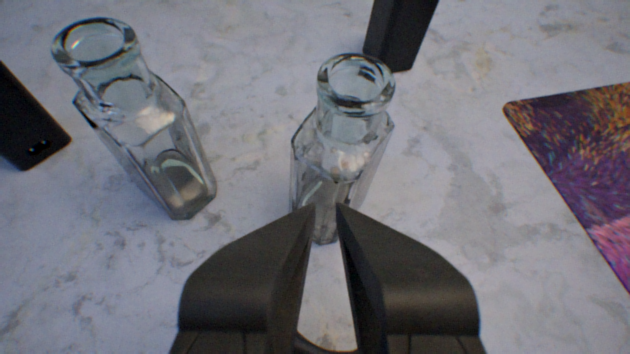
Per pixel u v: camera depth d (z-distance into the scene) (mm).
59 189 232
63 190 232
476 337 68
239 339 69
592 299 217
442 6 373
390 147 269
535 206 250
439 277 73
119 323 193
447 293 69
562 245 235
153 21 329
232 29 330
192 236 221
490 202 249
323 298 207
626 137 289
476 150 273
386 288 70
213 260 82
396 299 69
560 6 388
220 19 337
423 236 232
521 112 296
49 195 230
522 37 353
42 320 191
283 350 98
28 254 209
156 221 225
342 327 199
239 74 299
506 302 213
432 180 256
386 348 68
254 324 69
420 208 243
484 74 320
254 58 311
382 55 291
